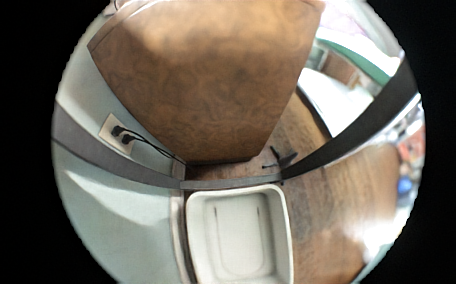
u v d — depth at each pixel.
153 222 0.198
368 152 0.574
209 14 0.057
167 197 0.326
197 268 0.153
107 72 0.055
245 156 0.475
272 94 0.178
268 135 0.319
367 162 0.510
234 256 0.276
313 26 0.059
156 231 0.189
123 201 0.122
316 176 0.491
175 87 0.139
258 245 0.309
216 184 0.321
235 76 0.141
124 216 0.104
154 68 0.098
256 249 0.297
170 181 0.256
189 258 0.245
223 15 0.060
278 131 0.662
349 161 0.533
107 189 0.086
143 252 0.088
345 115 0.491
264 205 0.419
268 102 0.196
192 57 0.104
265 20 0.067
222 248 0.299
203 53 0.102
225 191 0.327
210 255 0.271
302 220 0.364
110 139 0.117
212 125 0.244
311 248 0.258
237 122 0.245
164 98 0.151
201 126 0.241
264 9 0.053
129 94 0.115
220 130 0.266
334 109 0.507
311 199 0.421
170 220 0.286
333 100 0.580
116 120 0.135
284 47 0.099
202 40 0.086
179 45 0.083
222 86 0.155
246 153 0.440
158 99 0.149
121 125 0.154
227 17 0.063
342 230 0.265
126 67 0.073
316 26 0.058
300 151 0.583
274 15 0.059
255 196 0.443
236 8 0.053
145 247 0.108
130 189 0.160
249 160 0.542
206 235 0.329
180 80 0.130
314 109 0.836
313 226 0.335
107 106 0.103
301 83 0.657
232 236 0.336
